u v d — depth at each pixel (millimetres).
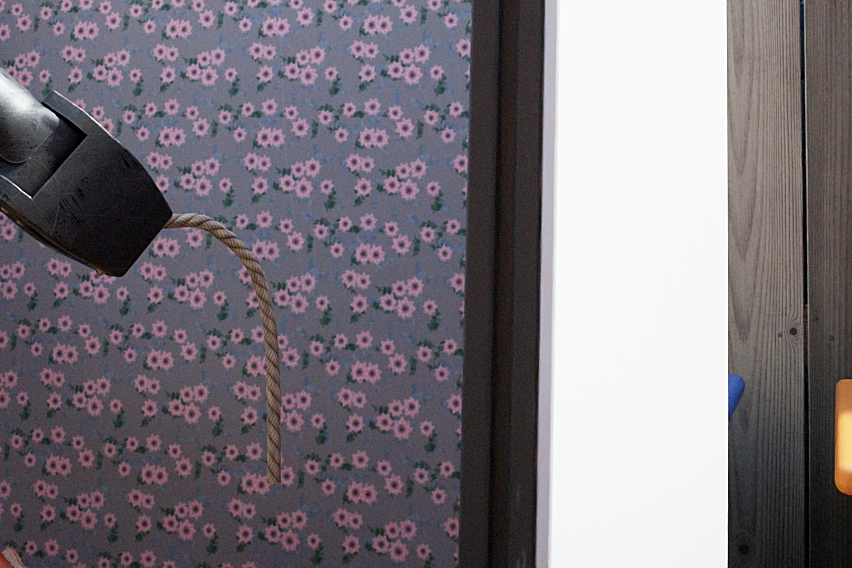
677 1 786
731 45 1861
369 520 1074
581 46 515
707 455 884
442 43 1126
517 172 473
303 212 1134
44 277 1190
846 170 1795
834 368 1756
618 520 568
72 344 1171
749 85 1846
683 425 773
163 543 1118
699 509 838
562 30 483
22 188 863
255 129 1158
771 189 1815
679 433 756
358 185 1124
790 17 1847
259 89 1163
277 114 1155
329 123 1141
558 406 463
